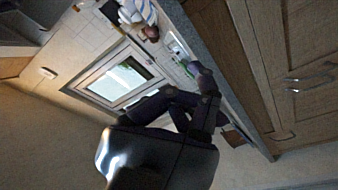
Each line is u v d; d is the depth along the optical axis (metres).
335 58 0.334
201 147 0.073
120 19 0.412
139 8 0.291
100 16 0.636
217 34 0.280
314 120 0.555
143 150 0.069
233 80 0.367
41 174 0.728
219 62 0.322
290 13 0.258
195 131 0.086
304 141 0.730
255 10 0.245
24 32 0.676
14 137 0.750
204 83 0.116
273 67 0.343
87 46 0.746
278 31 0.276
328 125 0.609
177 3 0.203
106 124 1.331
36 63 0.810
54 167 0.795
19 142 0.751
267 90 0.405
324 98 0.461
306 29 0.283
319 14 0.263
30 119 0.877
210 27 0.269
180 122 0.129
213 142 1.249
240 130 0.778
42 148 0.816
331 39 0.303
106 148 0.075
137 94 1.157
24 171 0.686
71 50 0.764
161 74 1.038
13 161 0.680
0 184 0.598
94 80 1.037
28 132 0.818
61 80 0.912
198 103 0.100
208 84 0.113
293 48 0.314
